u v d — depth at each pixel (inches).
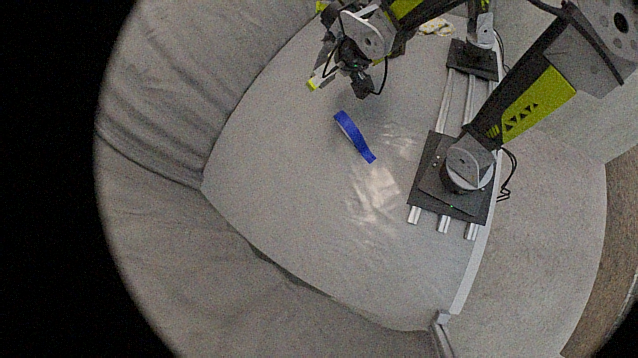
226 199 16.98
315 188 16.78
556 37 2.12
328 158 17.87
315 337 6.67
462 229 14.21
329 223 15.40
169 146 12.53
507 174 47.89
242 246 13.62
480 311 33.18
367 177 16.80
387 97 20.15
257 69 25.43
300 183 17.09
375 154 17.61
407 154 17.33
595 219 34.78
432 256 13.60
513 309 31.01
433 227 14.57
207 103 18.02
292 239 14.95
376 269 13.56
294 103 21.28
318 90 21.66
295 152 18.49
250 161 18.66
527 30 25.91
